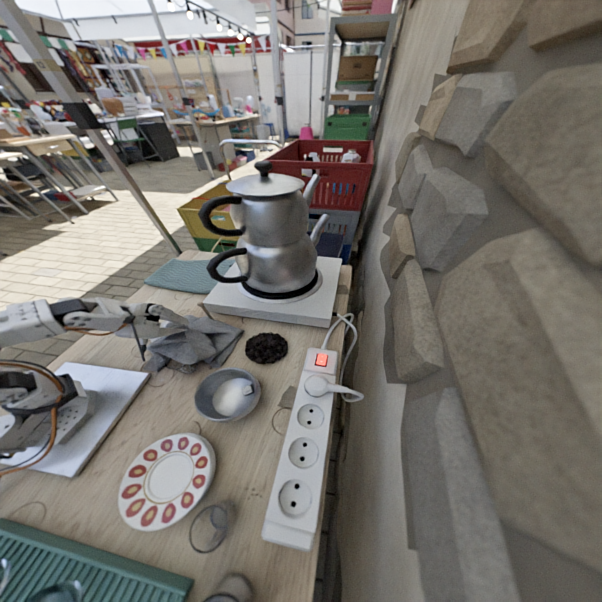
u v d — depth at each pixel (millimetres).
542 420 118
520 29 231
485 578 135
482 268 195
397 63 1481
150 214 1052
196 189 2919
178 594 213
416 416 249
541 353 126
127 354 433
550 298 129
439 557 167
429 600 167
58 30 6183
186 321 390
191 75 5244
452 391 209
